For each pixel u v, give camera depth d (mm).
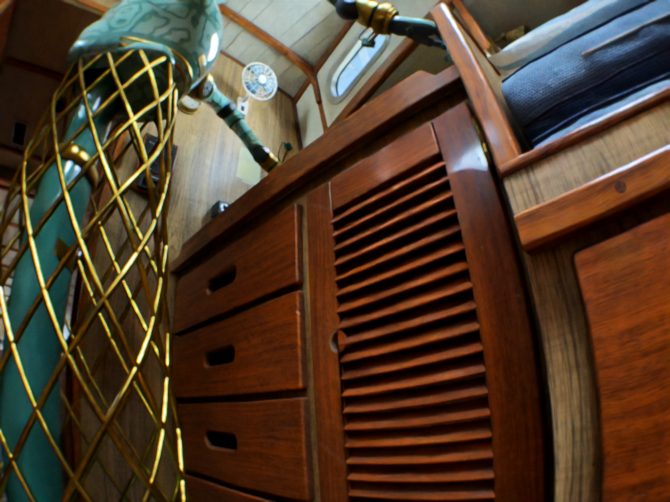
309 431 543
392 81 1214
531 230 255
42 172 436
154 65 596
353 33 1385
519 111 353
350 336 529
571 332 231
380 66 1206
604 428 178
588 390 208
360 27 1343
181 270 1066
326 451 491
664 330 166
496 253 400
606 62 271
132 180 481
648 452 146
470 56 369
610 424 176
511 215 414
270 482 552
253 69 1429
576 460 195
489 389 361
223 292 809
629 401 171
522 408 327
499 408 346
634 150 217
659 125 200
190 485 734
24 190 418
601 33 276
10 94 1405
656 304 175
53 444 286
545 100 326
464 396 379
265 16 1389
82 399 734
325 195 643
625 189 203
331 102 1506
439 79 506
